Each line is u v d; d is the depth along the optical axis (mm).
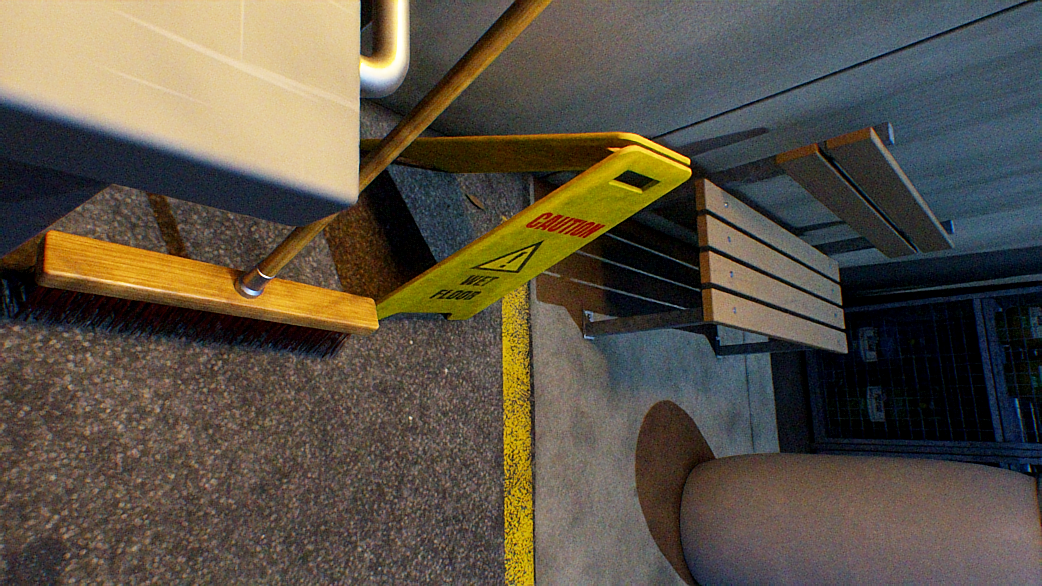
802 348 2247
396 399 1231
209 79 132
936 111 1392
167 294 818
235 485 980
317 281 1130
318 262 1136
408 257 1300
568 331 1706
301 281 1106
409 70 1167
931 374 3424
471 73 642
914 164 1681
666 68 1177
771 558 1811
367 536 1146
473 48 631
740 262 1608
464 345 1393
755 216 1701
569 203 951
